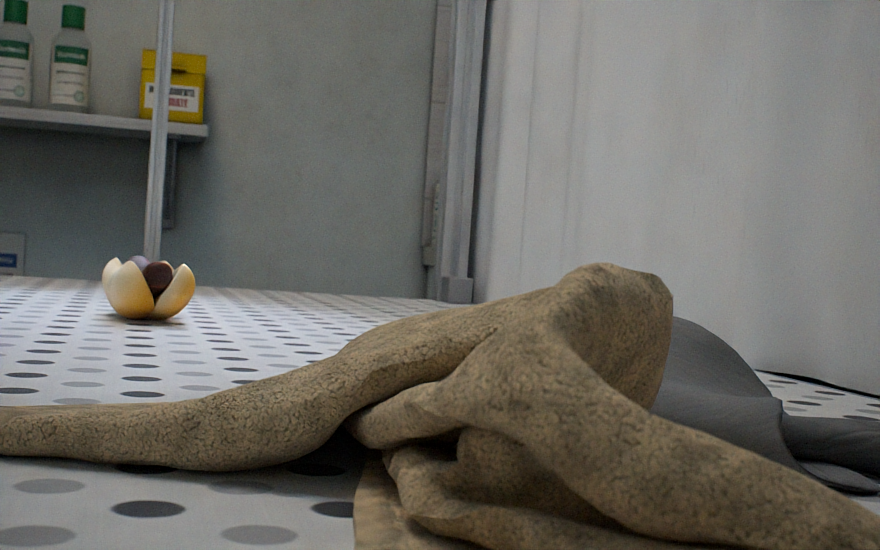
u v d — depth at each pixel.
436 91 2.367
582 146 1.244
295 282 2.314
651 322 0.315
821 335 0.830
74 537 0.275
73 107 2.194
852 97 0.801
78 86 2.065
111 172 2.216
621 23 1.173
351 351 0.357
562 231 1.322
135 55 2.220
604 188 1.184
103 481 0.337
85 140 2.202
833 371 0.800
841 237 0.803
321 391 0.340
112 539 0.276
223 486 0.340
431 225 2.374
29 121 2.015
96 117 2.015
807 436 0.436
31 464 0.353
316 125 2.314
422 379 0.341
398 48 2.352
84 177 2.203
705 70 1.001
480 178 1.633
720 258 0.973
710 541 0.234
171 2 1.487
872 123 0.770
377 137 2.347
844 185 0.804
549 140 1.368
